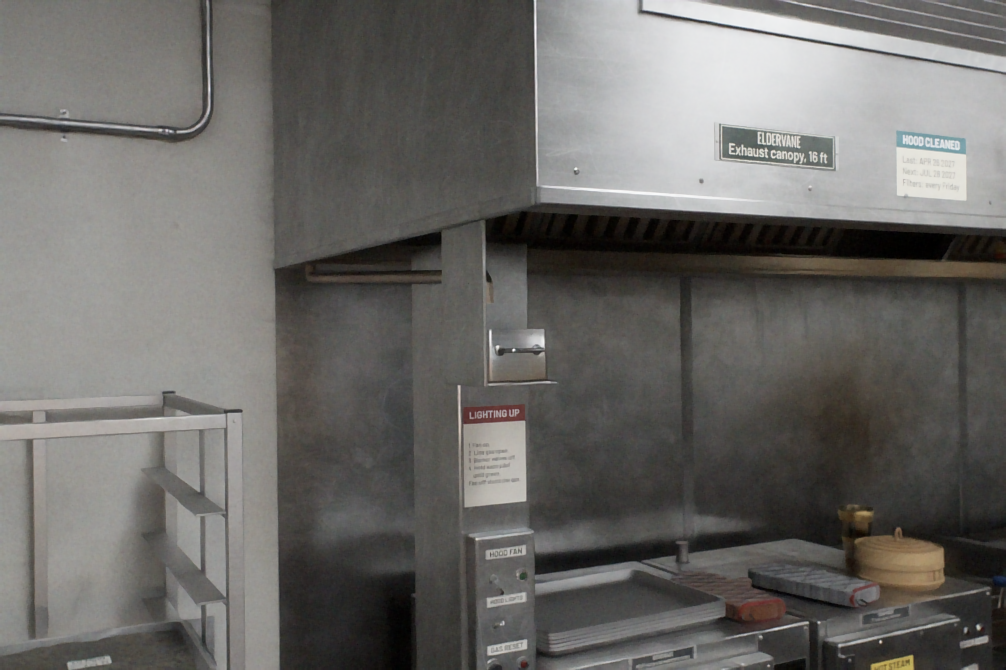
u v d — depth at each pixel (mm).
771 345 3031
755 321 3001
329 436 2367
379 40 1677
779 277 2986
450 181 1427
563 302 2679
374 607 2419
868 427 3226
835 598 2215
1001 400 3541
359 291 2404
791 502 3066
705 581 2277
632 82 1273
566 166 1225
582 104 1236
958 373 3434
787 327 3062
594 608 2099
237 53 2273
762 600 2113
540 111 1208
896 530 2420
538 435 2640
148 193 2179
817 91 1426
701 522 2899
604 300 2742
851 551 2552
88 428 1458
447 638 1698
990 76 1606
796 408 3078
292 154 2164
